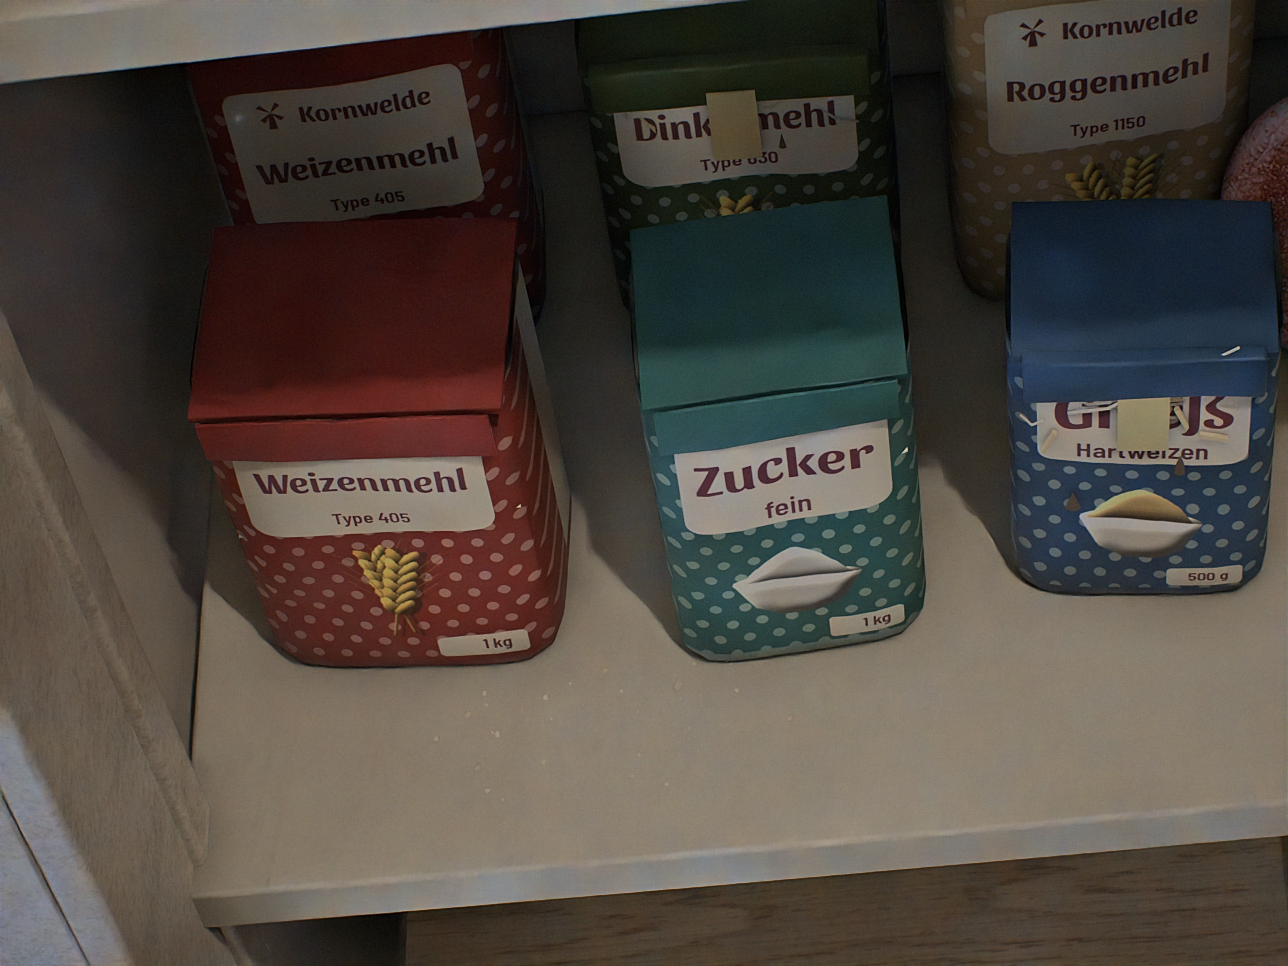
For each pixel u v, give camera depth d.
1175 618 1.103
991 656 1.104
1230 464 1.044
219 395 1.024
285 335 1.032
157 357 1.160
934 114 1.227
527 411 1.049
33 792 0.927
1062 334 1.013
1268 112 1.107
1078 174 1.119
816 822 1.080
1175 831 1.075
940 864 1.089
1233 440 1.035
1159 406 1.018
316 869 1.094
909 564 1.080
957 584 1.120
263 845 1.102
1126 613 1.106
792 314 1.012
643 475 1.159
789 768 1.092
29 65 0.773
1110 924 1.318
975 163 1.117
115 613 1.000
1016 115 1.094
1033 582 1.111
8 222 0.977
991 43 1.069
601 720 1.110
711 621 1.092
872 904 1.336
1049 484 1.066
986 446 1.148
